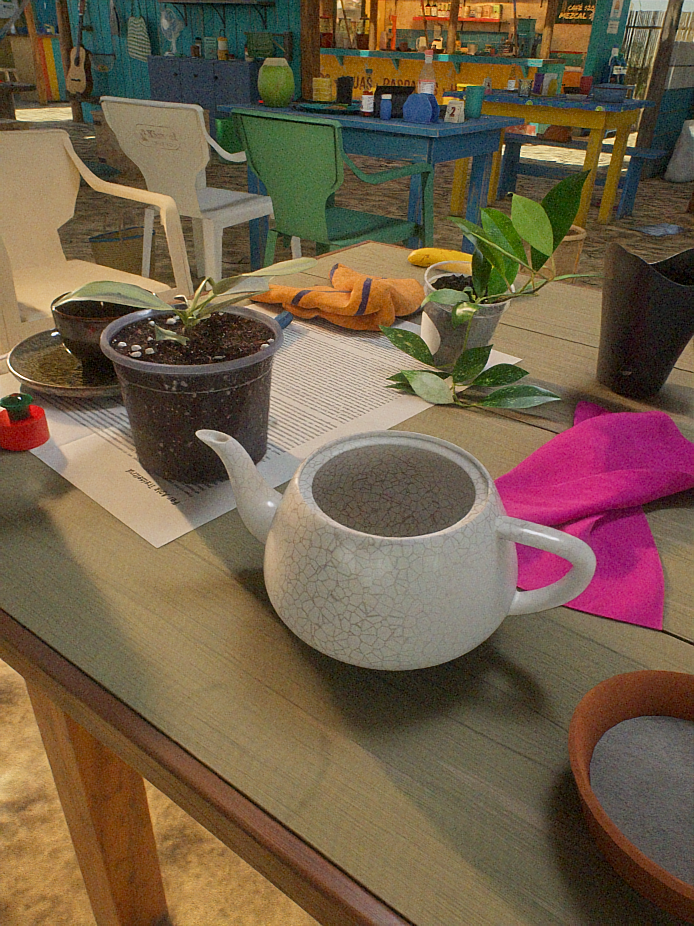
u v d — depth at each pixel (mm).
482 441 537
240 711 315
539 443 538
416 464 392
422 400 594
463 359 603
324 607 308
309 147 2191
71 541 415
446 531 306
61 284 1891
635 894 253
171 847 1013
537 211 550
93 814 726
